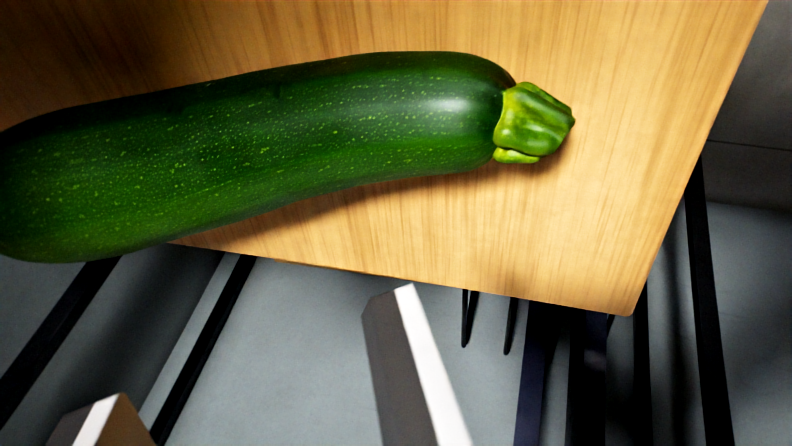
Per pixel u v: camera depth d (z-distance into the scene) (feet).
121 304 3.581
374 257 0.911
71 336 3.242
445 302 4.411
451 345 4.201
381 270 0.934
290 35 0.634
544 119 0.534
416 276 0.929
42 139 0.644
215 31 0.649
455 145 0.534
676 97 0.604
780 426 3.904
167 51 0.682
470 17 0.579
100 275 2.979
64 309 2.838
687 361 4.153
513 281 0.891
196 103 0.605
